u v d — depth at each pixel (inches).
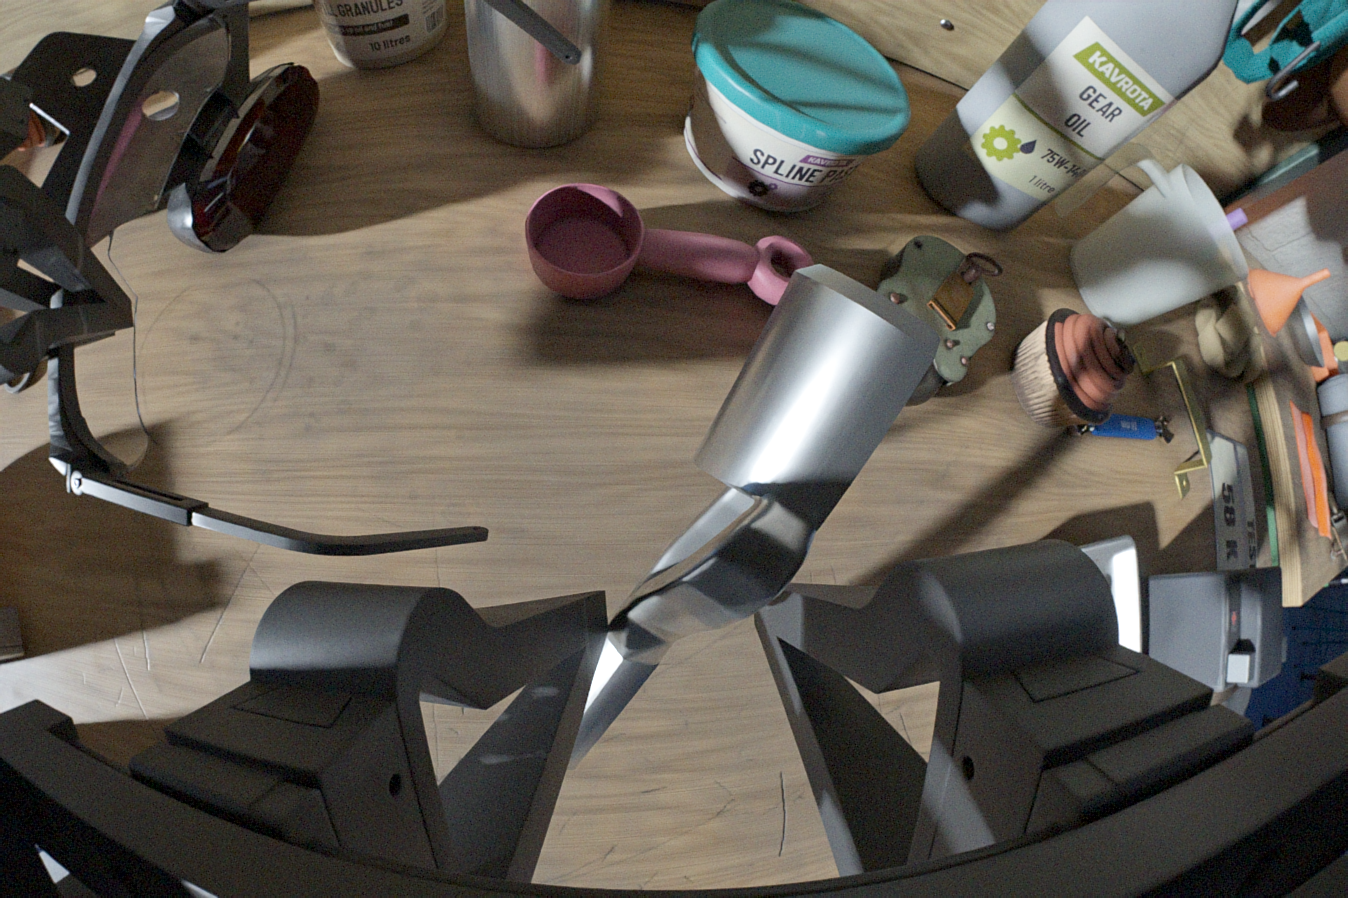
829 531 8.06
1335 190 8.09
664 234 7.64
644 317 8.29
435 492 7.33
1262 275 12.80
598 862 6.60
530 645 2.83
